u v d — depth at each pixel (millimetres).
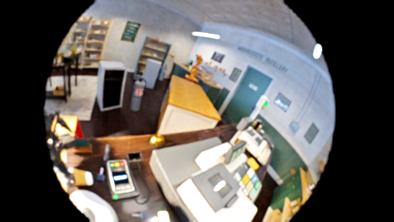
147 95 2806
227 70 3291
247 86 2886
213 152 402
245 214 167
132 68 3784
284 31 1189
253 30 2197
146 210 239
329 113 783
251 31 2309
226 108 3470
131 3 1876
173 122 1189
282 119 1998
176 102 1086
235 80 3079
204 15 2851
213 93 3399
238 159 423
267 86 2385
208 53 3896
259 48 2330
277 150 2025
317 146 1048
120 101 1821
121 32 2544
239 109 3113
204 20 3346
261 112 2477
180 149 429
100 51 2497
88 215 86
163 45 3857
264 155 745
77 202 74
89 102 1500
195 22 3680
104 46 2454
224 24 2937
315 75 1084
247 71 2835
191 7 2476
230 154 336
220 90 3503
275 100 2148
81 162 229
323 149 810
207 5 2011
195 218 203
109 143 387
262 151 760
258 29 1976
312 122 1273
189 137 694
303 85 1460
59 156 95
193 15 3191
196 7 2371
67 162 174
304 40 817
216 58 3598
